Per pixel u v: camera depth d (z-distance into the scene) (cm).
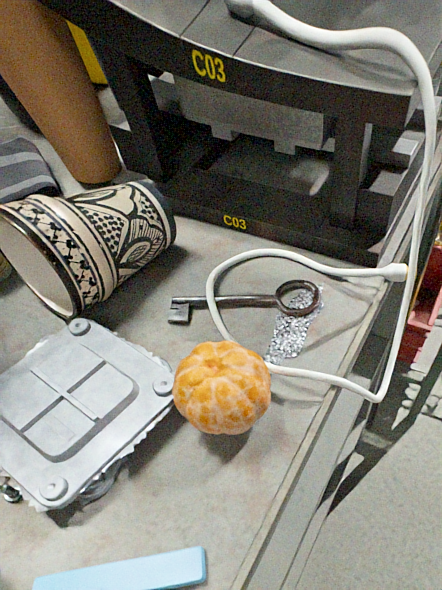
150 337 34.0
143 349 30.9
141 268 38.4
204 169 46.1
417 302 120.8
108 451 26.3
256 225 39.3
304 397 30.7
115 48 32.4
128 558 24.9
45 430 26.5
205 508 26.4
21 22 36.6
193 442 28.9
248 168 46.8
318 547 108.0
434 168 46.3
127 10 30.5
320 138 34.8
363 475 118.2
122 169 47.0
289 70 27.9
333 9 31.2
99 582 23.5
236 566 24.6
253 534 25.5
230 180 42.5
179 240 40.4
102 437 26.8
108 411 27.1
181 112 40.7
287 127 35.2
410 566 105.3
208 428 25.9
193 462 28.1
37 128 50.2
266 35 30.0
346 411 69.3
